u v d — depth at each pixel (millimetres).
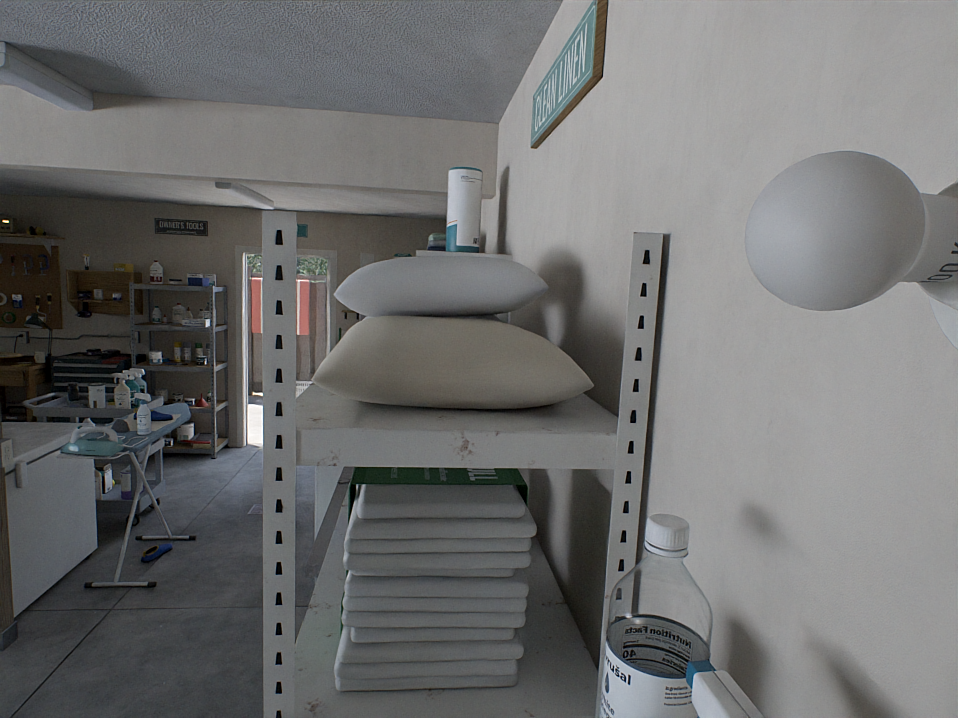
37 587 3182
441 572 809
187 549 3905
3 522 2789
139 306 5845
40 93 1926
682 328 656
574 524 1063
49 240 5708
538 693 814
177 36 1579
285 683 716
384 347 757
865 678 379
